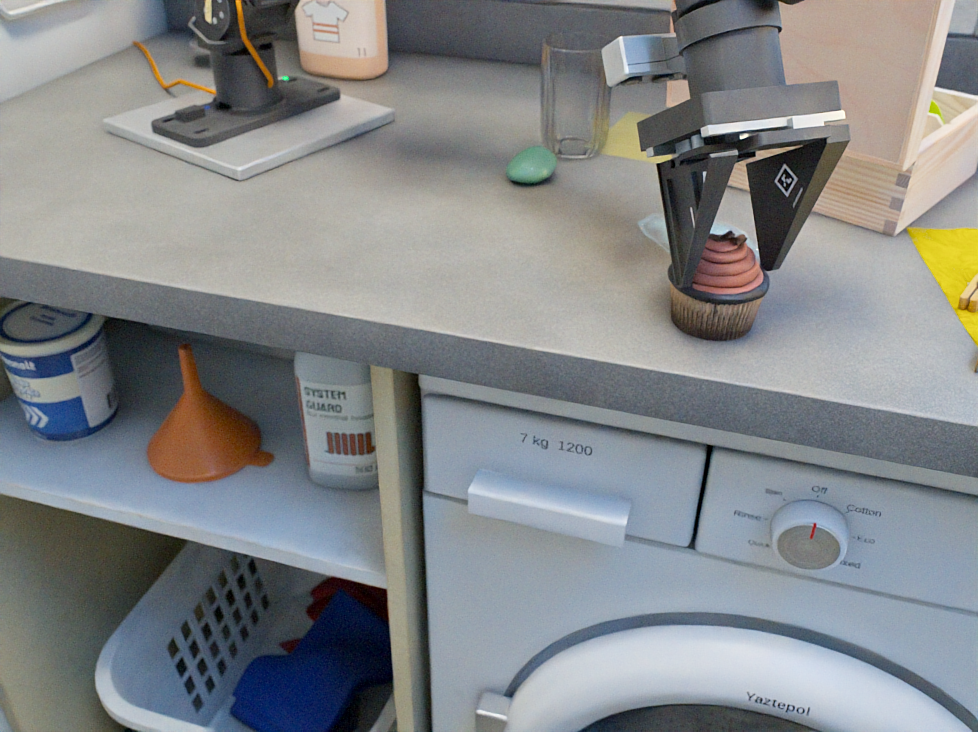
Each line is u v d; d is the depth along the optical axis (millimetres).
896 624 689
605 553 739
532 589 786
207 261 700
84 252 710
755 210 621
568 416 675
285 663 1399
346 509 904
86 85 1044
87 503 909
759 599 716
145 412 1029
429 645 872
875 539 649
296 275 683
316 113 936
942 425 548
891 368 589
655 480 679
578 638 814
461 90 1040
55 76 1066
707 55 546
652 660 736
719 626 735
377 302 651
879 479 629
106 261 698
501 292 665
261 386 1072
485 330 622
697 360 594
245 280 676
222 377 1086
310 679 1367
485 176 839
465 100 1012
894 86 668
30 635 1159
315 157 873
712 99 521
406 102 1005
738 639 719
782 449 635
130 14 1169
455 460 728
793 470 640
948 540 632
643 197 803
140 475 942
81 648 1263
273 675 1390
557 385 615
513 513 704
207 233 739
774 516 660
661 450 663
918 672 708
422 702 929
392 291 664
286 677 1382
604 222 762
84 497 915
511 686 871
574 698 775
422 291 665
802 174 576
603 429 674
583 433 676
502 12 1099
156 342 1147
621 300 657
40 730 1210
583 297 660
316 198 796
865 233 749
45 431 971
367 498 917
